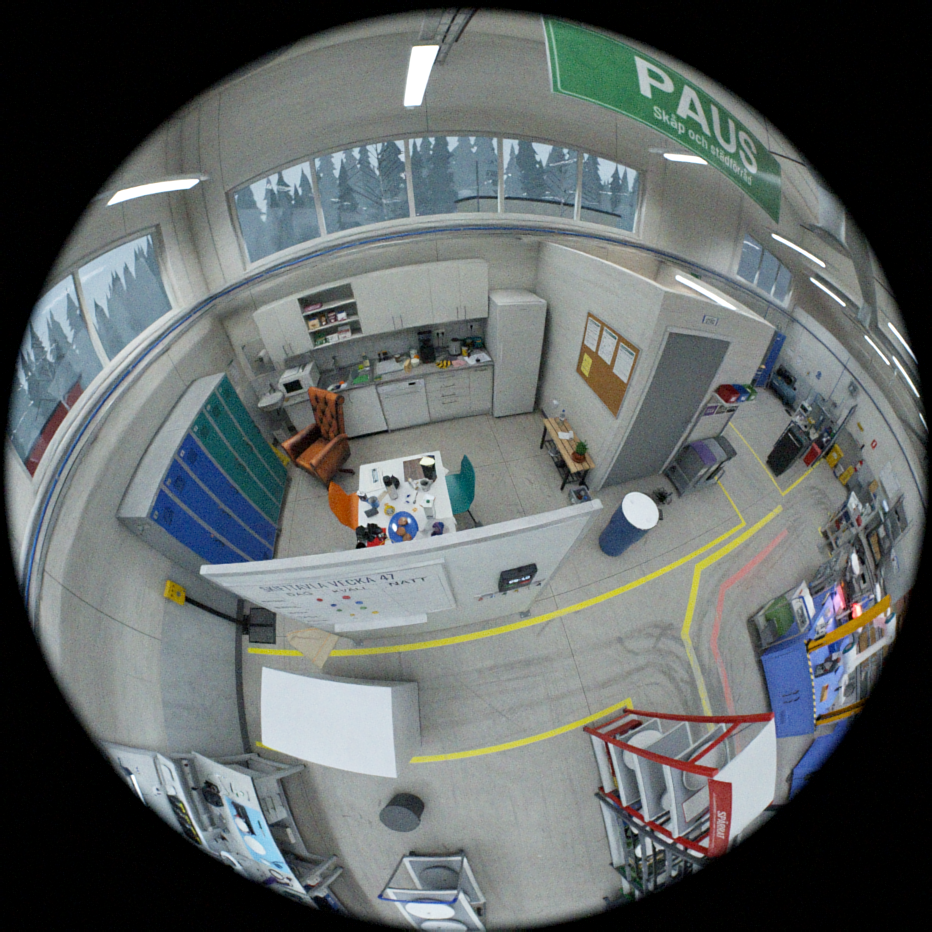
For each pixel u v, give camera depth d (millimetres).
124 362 980
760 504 2836
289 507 3233
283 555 2804
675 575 2449
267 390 3482
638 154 1550
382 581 1007
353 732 1094
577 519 959
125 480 1089
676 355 1823
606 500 3136
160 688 756
